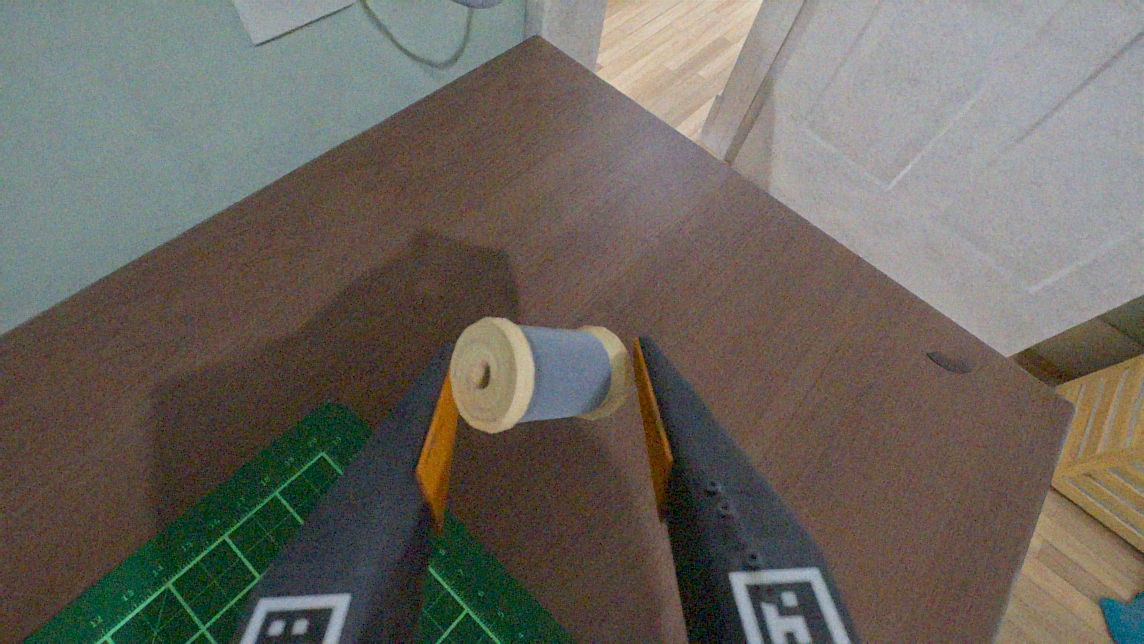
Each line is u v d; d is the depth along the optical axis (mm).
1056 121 974
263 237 302
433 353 282
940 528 273
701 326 313
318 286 292
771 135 1417
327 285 293
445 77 419
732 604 73
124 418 247
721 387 295
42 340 259
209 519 229
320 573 77
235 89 297
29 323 262
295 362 270
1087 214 1021
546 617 229
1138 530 1134
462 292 302
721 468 93
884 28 1082
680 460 97
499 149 359
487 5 239
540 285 312
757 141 1459
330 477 244
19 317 287
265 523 232
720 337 311
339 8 308
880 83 1148
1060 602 1116
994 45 971
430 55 392
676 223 348
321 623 71
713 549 80
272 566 79
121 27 239
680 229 346
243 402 257
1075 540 1186
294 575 77
